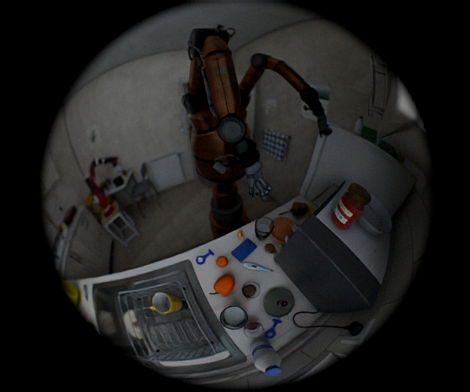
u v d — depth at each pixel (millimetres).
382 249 147
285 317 250
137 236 1382
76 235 394
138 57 492
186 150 2075
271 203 1965
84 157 813
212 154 587
